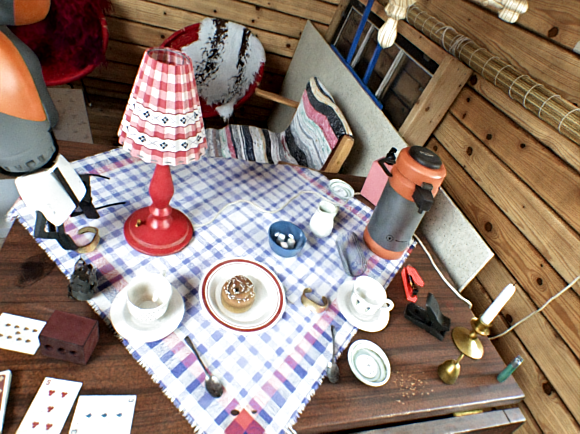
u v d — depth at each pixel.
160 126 0.689
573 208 1.259
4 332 0.645
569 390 1.238
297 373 0.743
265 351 0.759
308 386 0.729
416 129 1.826
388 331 0.891
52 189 0.691
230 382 0.692
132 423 0.599
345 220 1.172
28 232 0.808
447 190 1.827
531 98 1.335
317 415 0.693
